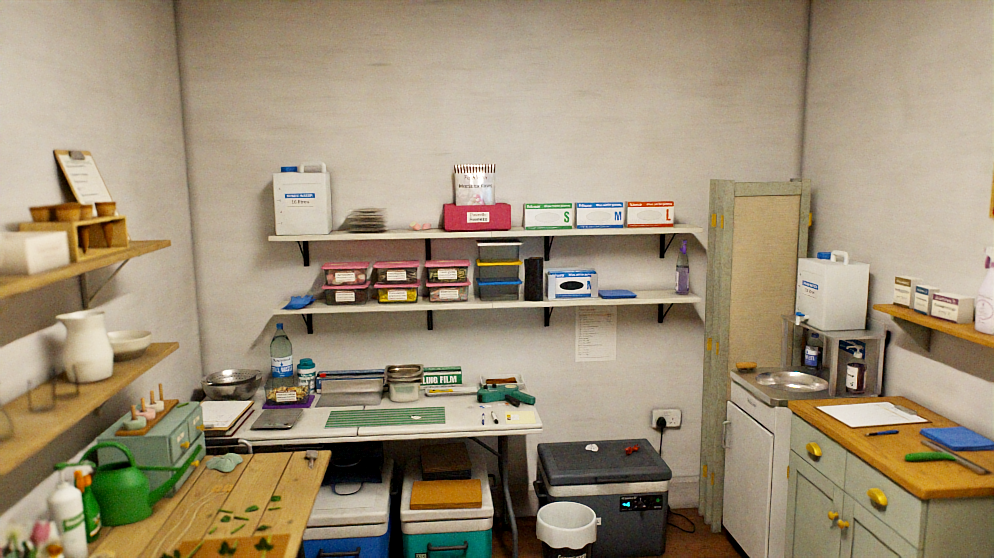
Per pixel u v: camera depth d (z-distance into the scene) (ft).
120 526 6.959
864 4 9.934
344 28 10.803
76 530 6.271
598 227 11.035
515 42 11.051
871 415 8.581
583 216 10.988
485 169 11.009
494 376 11.643
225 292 11.251
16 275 5.437
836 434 8.089
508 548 11.199
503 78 11.118
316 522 9.560
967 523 6.815
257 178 11.028
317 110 10.951
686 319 11.979
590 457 11.167
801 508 9.042
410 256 11.417
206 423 9.496
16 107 6.459
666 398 12.164
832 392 9.517
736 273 11.003
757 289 11.108
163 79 10.037
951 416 8.448
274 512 7.205
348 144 11.068
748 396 10.304
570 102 11.264
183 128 10.798
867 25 9.878
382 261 11.188
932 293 8.260
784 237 11.059
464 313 11.635
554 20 11.051
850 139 10.346
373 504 9.843
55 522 6.185
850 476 7.903
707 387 11.793
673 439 12.290
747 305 11.118
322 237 10.490
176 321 10.307
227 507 7.322
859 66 10.086
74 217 6.259
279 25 10.716
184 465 7.158
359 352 11.583
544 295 11.458
